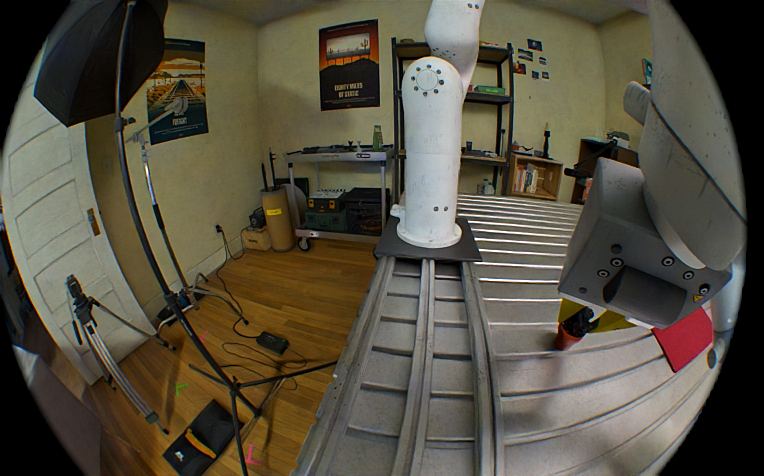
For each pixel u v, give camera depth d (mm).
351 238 1927
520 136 1682
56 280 368
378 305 271
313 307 1479
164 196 1306
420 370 188
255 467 516
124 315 849
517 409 143
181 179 1447
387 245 396
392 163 2044
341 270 1880
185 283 1213
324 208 2051
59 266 402
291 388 923
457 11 221
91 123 558
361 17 1562
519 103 1560
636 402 79
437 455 121
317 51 1806
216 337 1166
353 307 1478
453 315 272
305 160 1738
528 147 1697
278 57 1905
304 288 1667
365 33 1633
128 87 344
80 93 170
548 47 1210
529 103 1527
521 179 1578
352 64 1799
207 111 1554
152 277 1219
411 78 288
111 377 540
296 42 1796
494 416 131
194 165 1554
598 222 65
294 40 1789
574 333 173
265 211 2013
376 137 1615
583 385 144
